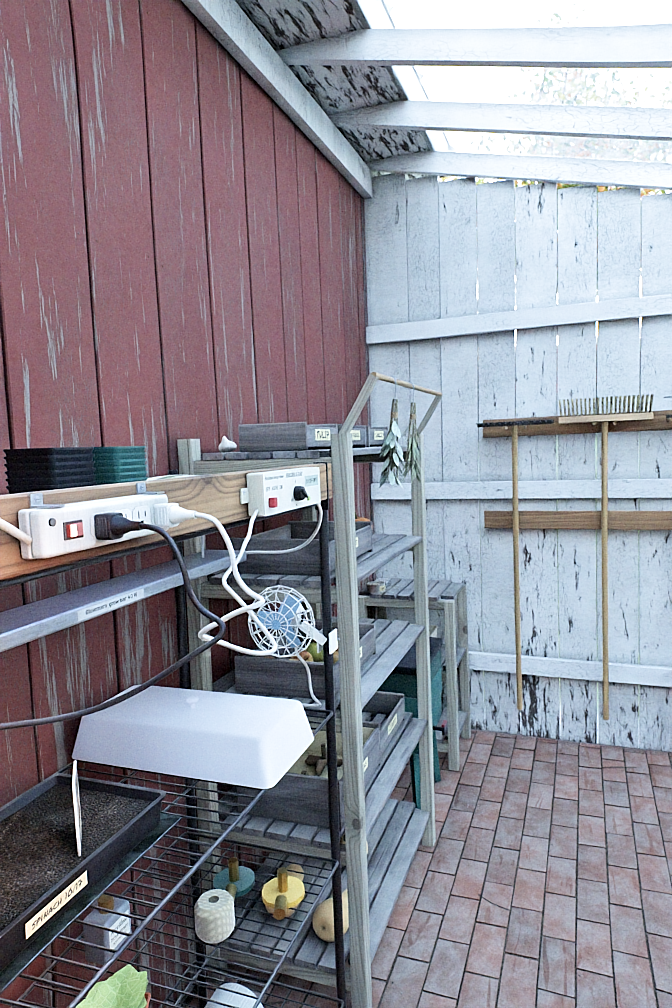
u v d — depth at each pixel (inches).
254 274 89.31
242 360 85.94
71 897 36.35
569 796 111.43
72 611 39.85
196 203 76.27
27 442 52.77
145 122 67.29
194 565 53.30
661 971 74.72
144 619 66.52
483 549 132.78
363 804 67.75
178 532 37.46
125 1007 43.63
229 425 82.57
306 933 74.87
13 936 32.90
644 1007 70.42
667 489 119.14
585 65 81.41
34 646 53.37
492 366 128.85
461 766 122.79
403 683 102.62
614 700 127.15
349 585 64.73
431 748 98.28
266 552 61.21
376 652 84.41
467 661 132.52
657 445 120.50
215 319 79.78
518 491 127.78
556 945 78.68
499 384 128.72
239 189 85.78
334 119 112.41
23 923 33.41
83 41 58.98
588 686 128.45
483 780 117.89
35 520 26.56
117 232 63.19
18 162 52.01
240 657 72.52
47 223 54.86
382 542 90.01
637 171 116.02
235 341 84.28
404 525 137.85
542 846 98.06
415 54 87.20
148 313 67.55
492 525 129.25
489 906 85.76
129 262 64.83
